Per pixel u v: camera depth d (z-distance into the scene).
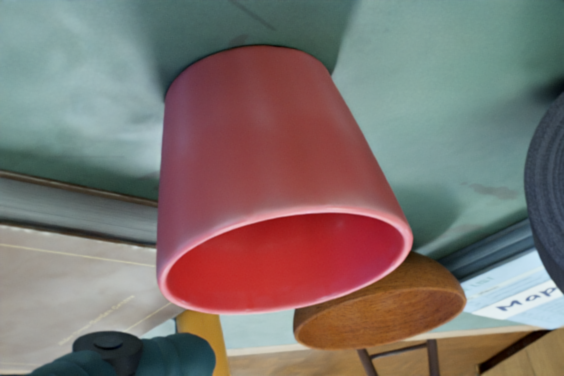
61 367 0.142
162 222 0.343
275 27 0.361
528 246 0.598
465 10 0.374
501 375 3.974
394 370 4.014
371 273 0.387
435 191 0.538
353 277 0.394
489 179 0.536
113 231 0.455
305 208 0.310
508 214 0.594
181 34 0.354
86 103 0.386
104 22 0.339
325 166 0.325
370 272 0.387
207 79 0.359
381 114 0.441
